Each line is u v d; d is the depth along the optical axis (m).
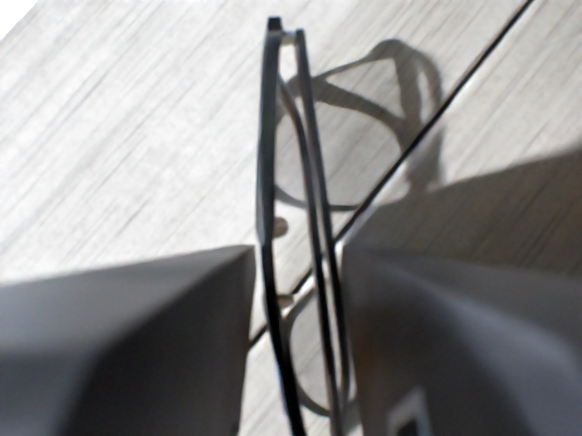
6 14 1.039
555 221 0.150
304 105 0.112
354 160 0.147
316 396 0.142
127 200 0.142
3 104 0.142
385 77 0.150
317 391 0.142
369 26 0.150
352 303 0.090
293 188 0.146
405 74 0.150
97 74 0.144
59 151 0.142
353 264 0.089
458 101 0.151
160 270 0.051
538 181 0.150
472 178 0.149
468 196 0.149
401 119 0.149
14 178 0.141
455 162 0.149
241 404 0.080
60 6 0.145
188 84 0.146
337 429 0.104
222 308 0.057
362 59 0.150
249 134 0.146
